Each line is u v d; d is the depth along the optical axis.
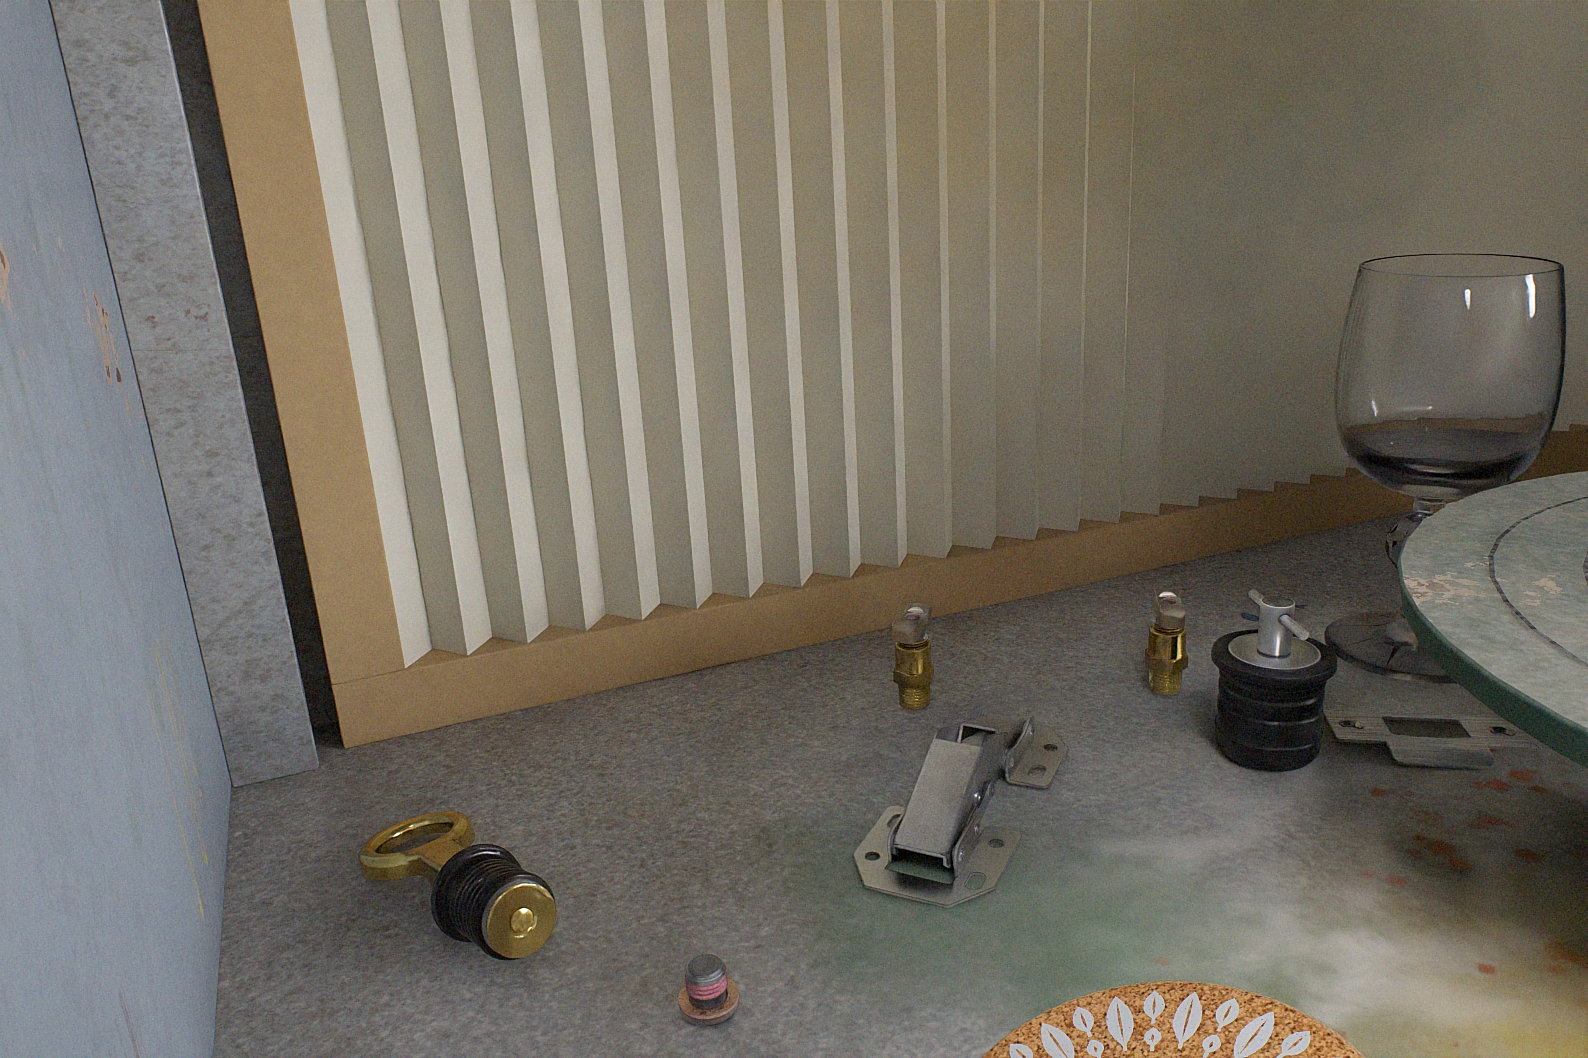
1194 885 0.391
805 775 0.470
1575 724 0.280
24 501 0.247
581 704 0.538
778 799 0.454
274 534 0.501
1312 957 0.356
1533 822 0.414
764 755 0.486
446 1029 0.347
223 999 0.365
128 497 0.370
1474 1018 0.330
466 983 0.366
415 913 0.400
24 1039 0.188
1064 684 0.531
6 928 0.189
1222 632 0.573
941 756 0.422
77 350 0.332
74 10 0.394
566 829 0.443
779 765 0.478
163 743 0.352
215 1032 0.351
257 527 0.460
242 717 0.477
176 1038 0.297
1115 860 0.407
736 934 0.381
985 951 0.367
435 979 0.368
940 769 0.418
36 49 0.354
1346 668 0.531
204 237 0.426
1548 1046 0.319
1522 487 0.441
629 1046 0.337
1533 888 0.381
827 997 0.351
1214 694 0.515
